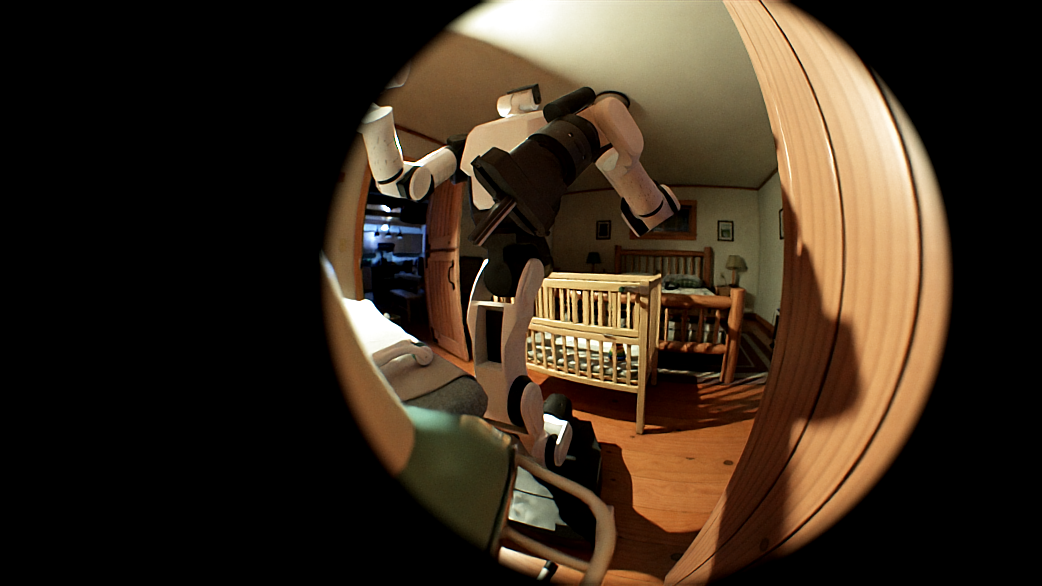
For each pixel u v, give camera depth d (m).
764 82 0.109
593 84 1.270
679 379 1.647
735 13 0.095
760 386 1.423
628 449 0.894
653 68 1.095
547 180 0.215
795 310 0.111
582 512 0.385
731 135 1.914
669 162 2.810
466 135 0.427
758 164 2.474
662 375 1.722
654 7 0.546
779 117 0.106
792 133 0.091
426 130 1.232
